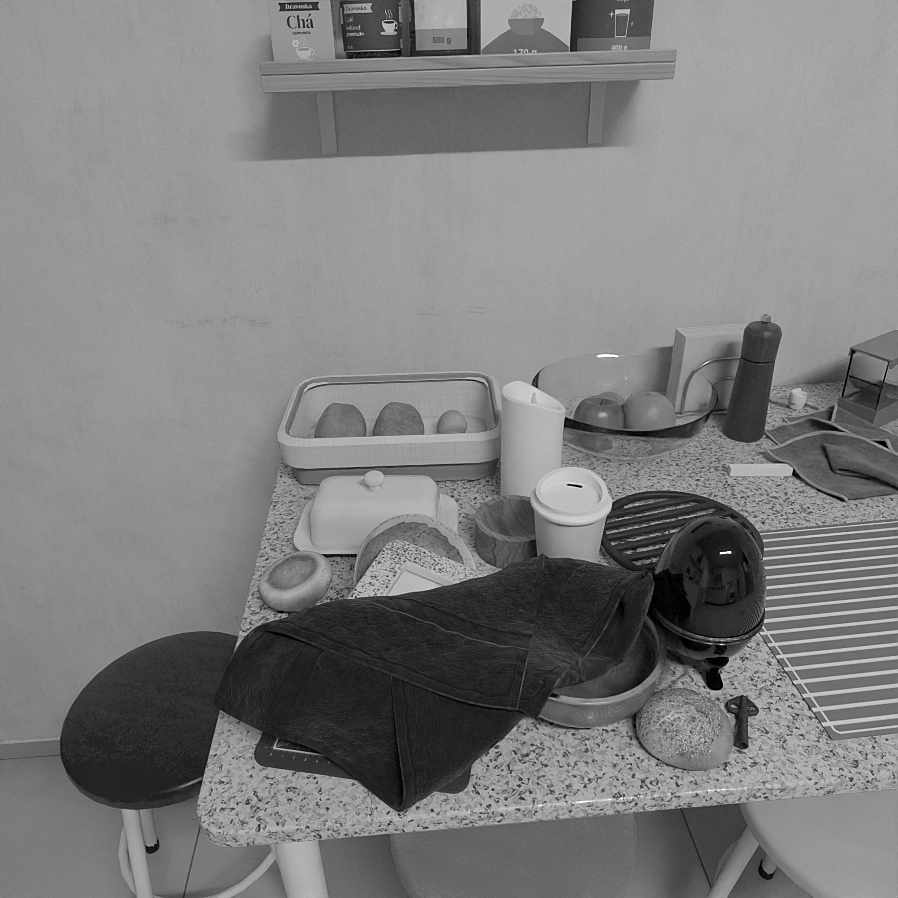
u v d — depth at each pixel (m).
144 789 0.920
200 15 0.888
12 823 1.368
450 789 0.564
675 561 0.615
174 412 1.145
